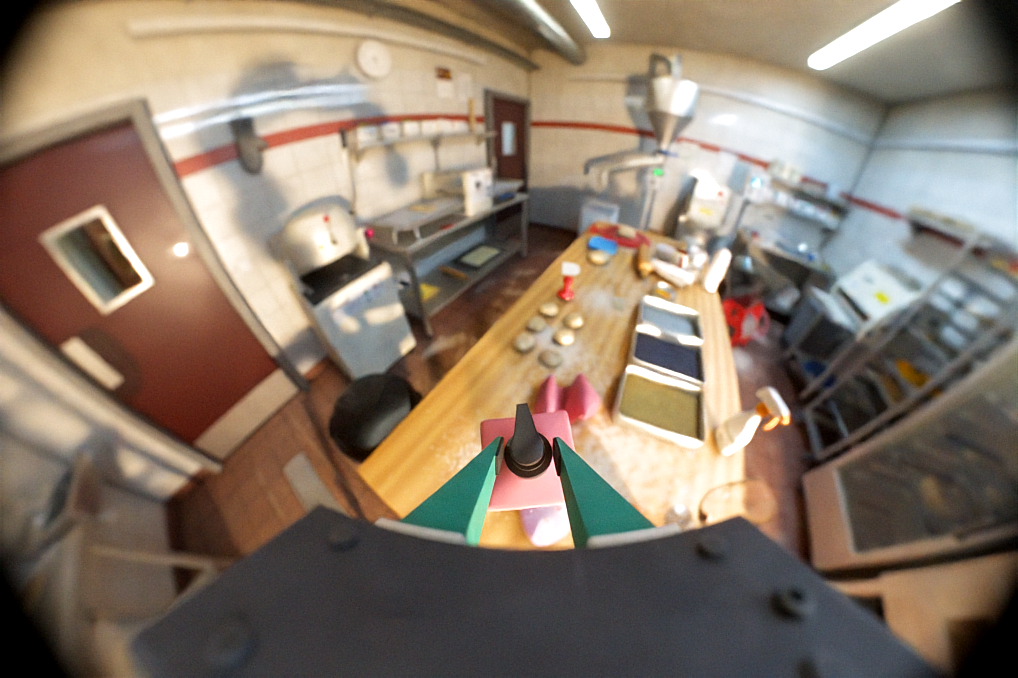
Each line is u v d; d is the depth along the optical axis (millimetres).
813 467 922
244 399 1149
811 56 722
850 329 858
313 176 1210
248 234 978
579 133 2831
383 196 1771
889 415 477
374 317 1459
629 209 3131
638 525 58
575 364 729
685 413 544
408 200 2012
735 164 1986
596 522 63
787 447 1093
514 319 890
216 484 872
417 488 452
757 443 1179
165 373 659
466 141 2287
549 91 2627
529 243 3596
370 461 487
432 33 1314
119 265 699
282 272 1259
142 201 415
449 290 2252
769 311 2373
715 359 713
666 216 2885
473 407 621
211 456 928
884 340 607
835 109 947
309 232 977
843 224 1373
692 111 1455
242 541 688
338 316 1216
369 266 1338
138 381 520
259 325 1147
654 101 1549
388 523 56
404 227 1500
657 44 1624
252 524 780
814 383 1165
